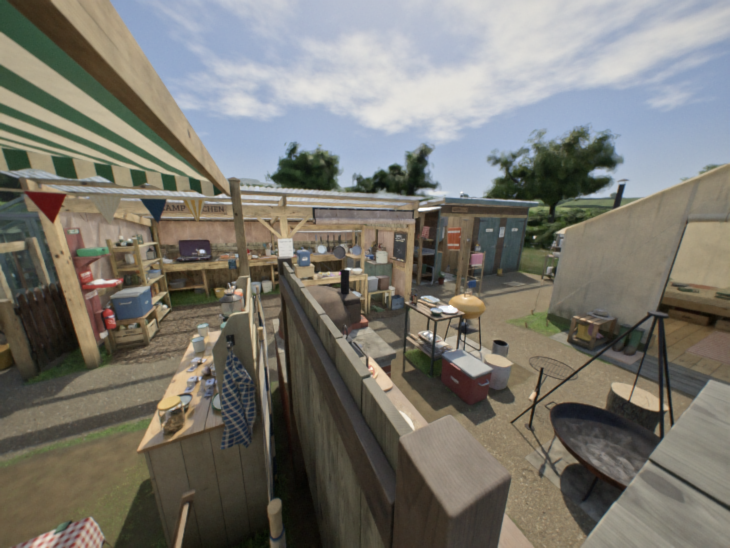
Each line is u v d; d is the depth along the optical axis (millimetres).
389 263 5239
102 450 1906
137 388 2588
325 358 503
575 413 1950
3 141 1054
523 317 4562
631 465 1643
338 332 485
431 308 2796
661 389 1315
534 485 1680
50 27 232
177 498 1151
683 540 291
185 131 630
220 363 1098
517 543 726
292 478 1705
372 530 368
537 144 24330
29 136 911
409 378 2782
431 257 6993
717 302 4137
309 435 910
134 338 3433
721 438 364
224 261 5311
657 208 3149
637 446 1718
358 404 373
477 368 2414
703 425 383
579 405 1960
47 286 3090
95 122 731
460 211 6811
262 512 1380
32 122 753
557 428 1830
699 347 3536
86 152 1119
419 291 6173
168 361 3073
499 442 1997
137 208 2773
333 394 425
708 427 380
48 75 495
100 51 271
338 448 515
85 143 982
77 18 238
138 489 1635
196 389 1382
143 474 1729
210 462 1182
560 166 21359
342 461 494
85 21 250
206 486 1200
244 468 1269
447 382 2638
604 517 317
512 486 1671
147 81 402
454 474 193
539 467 1798
